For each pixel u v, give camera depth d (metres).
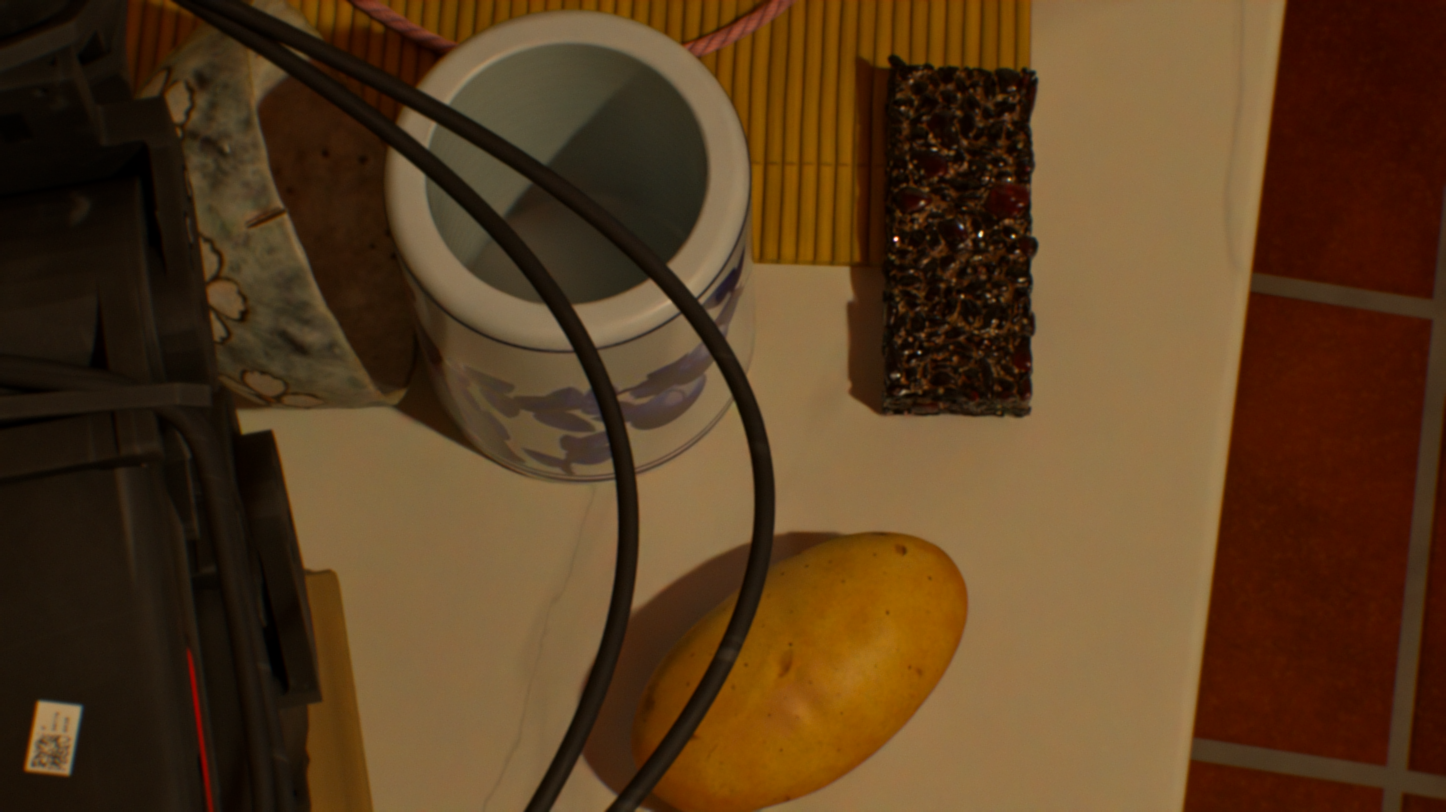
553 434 1.018
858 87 1.103
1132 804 1.018
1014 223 1.068
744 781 0.987
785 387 1.069
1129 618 1.040
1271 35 1.112
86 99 0.773
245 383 1.011
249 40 0.788
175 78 0.994
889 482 1.057
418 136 0.977
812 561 1.002
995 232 1.066
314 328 0.986
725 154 0.974
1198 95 1.104
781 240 1.083
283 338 0.989
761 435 0.774
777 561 1.048
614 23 0.987
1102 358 1.071
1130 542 1.049
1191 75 1.107
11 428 0.758
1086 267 1.082
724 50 1.108
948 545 1.049
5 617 0.749
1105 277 1.081
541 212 1.076
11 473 0.755
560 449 1.029
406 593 1.046
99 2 0.768
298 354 0.993
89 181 0.804
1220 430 1.062
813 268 1.084
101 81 0.809
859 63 1.106
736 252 0.974
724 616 0.998
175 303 0.780
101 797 0.736
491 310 0.960
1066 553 1.048
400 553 1.050
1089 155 1.097
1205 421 1.063
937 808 1.019
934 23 1.111
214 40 0.998
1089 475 1.057
